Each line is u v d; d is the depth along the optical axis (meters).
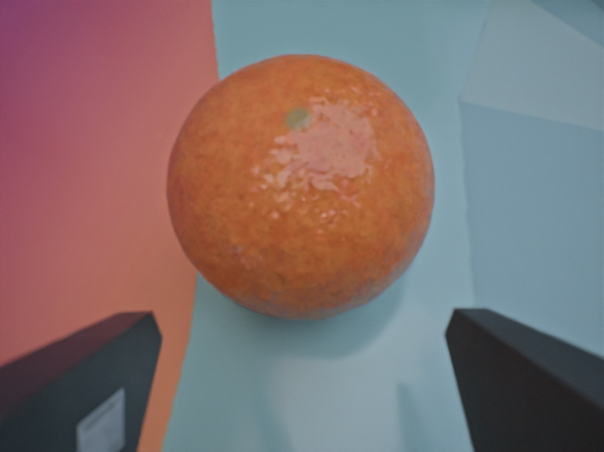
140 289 0.178
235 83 0.118
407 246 0.120
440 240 0.173
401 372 0.156
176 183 0.121
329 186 0.105
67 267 0.185
